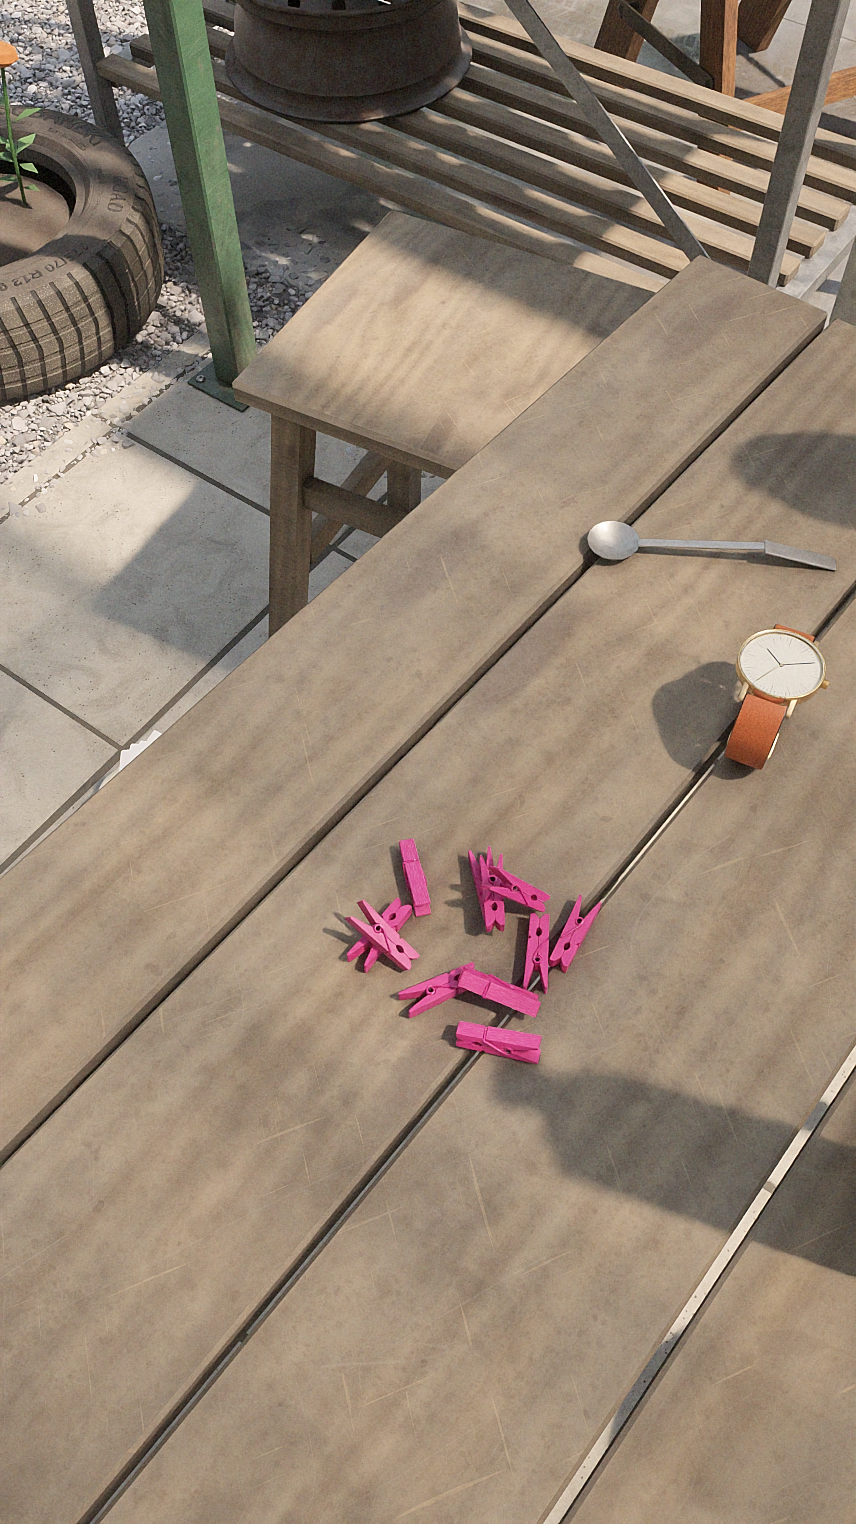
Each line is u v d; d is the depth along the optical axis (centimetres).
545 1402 44.4
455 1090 50.6
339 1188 48.7
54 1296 46.6
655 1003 52.6
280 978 53.6
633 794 58.4
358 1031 52.2
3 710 152.5
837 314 125.2
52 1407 44.6
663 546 65.9
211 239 162.0
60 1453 43.8
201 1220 48.1
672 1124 49.7
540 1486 42.9
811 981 53.0
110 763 148.3
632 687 61.8
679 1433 43.8
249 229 205.6
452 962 53.8
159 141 220.2
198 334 191.3
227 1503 42.8
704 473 69.9
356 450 176.7
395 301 124.1
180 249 203.3
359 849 57.0
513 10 142.0
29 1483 43.3
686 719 60.7
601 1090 50.5
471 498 69.1
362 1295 46.4
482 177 175.1
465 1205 48.1
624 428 72.0
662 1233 47.5
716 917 54.7
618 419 72.4
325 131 184.2
